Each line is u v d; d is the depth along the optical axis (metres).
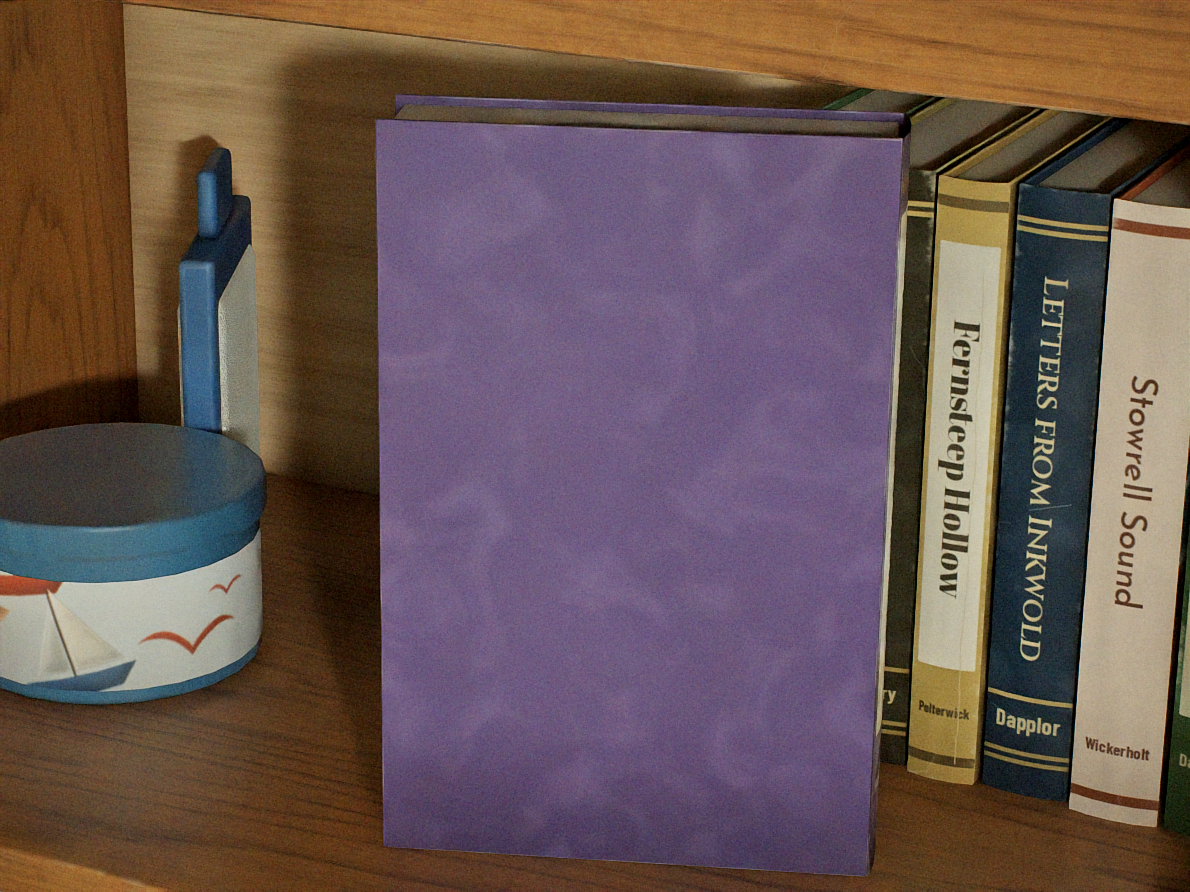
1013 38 0.704
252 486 1.072
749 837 0.941
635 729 0.933
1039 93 0.705
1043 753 0.991
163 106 1.262
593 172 0.875
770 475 0.900
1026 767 0.995
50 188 1.231
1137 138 1.010
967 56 0.710
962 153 0.974
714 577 0.913
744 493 0.903
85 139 1.248
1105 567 0.957
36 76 1.211
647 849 0.946
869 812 0.934
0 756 1.018
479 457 0.908
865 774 0.929
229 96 1.246
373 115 1.217
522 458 0.907
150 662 1.055
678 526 0.909
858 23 0.720
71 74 1.232
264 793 0.993
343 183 1.233
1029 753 0.993
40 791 0.992
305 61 1.224
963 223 0.946
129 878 0.935
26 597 1.047
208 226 1.142
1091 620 0.965
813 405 0.891
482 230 0.885
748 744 0.930
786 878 0.940
